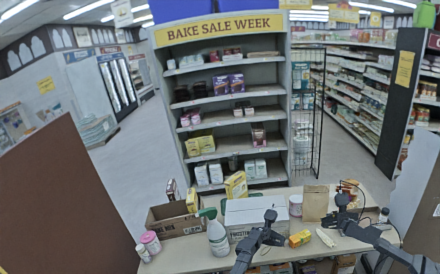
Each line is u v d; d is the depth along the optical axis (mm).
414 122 2417
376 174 3069
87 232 990
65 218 833
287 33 1571
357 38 3040
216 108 2497
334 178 2996
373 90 3130
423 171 1082
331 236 1193
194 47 1921
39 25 3028
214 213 972
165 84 1846
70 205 867
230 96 2025
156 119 5804
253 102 2511
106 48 6244
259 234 850
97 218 1081
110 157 4204
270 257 1117
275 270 1530
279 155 3102
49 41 3509
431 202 1170
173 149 4002
